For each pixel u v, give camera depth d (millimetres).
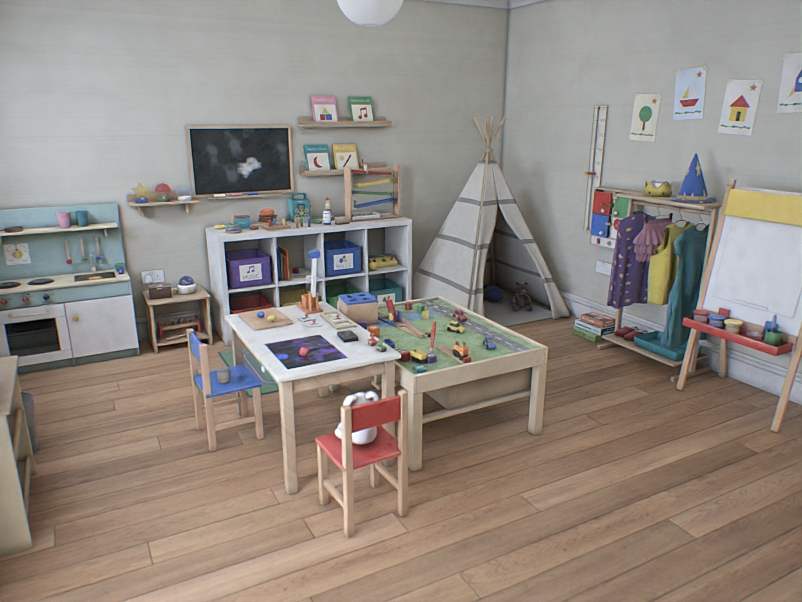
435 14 4830
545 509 2516
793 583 2117
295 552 2267
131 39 3906
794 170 3298
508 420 3245
